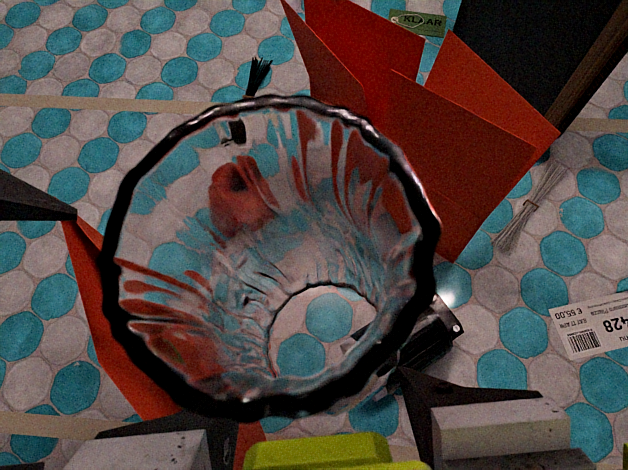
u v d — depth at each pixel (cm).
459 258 47.3
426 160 35.6
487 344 43.9
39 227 50.0
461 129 30.3
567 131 52.8
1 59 59.4
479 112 32.5
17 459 41.2
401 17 60.1
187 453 13.1
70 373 44.0
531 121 29.3
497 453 13.3
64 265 48.2
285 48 58.8
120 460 13.0
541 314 44.9
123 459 13.1
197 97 56.2
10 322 46.0
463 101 33.2
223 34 60.0
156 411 25.0
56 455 41.2
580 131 52.8
